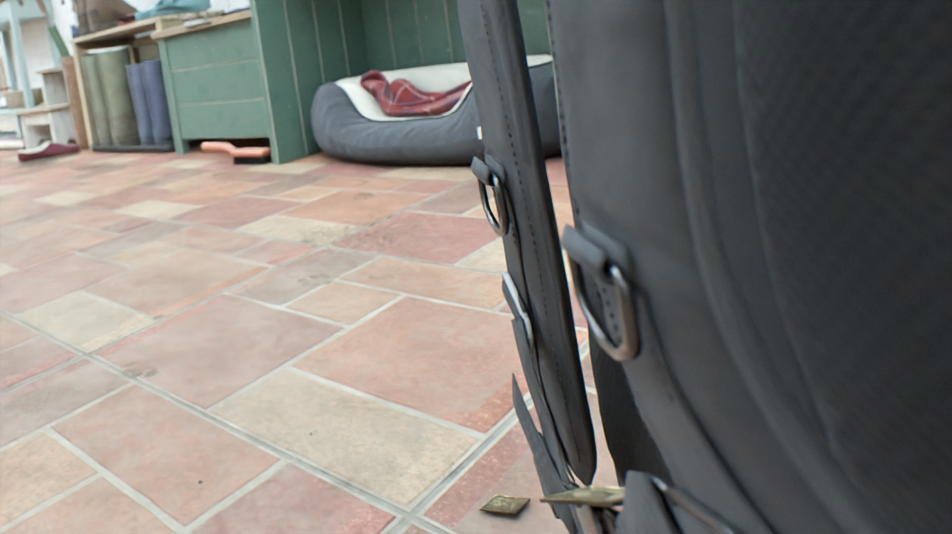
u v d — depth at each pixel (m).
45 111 3.297
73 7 3.280
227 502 0.499
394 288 0.857
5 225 1.666
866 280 0.155
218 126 2.224
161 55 2.393
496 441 0.515
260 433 0.581
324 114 1.755
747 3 0.166
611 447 0.301
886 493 0.173
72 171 2.452
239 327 0.813
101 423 0.642
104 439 0.613
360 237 1.093
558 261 0.247
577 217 0.301
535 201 0.244
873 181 0.148
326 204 1.346
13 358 0.833
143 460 0.570
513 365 0.621
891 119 0.142
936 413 0.155
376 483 0.490
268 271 1.005
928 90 0.136
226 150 2.028
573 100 0.176
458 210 1.156
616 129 0.152
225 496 0.505
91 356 0.806
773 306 0.195
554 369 0.271
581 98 0.170
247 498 0.498
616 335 0.182
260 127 2.065
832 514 0.135
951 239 0.141
